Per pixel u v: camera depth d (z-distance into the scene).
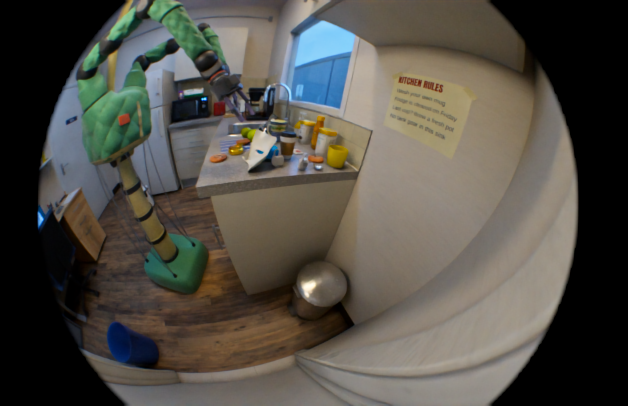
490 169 0.189
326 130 0.614
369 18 0.196
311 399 0.147
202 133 1.457
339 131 0.694
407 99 0.359
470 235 0.257
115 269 0.570
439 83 0.242
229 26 0.981
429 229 0.384
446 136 0.286
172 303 0.680
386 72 0.385
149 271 0.655
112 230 0.817
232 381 0.415
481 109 0.164
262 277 0.840
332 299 0.639
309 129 0.775
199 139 1.479
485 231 0.179
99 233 0.579
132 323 0.367
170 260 0.773
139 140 0.376
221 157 0.517
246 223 0.541
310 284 0.683
